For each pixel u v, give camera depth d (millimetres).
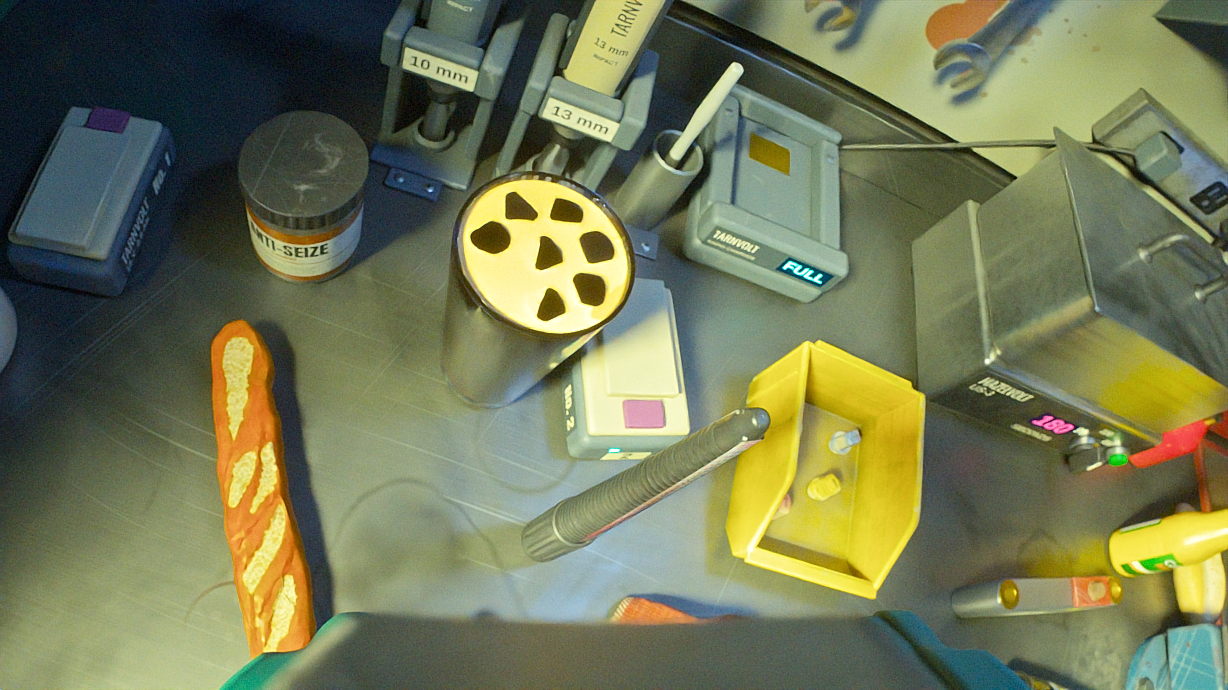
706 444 229
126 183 368
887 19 494
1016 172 603
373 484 407
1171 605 636
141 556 342
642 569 447
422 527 408
